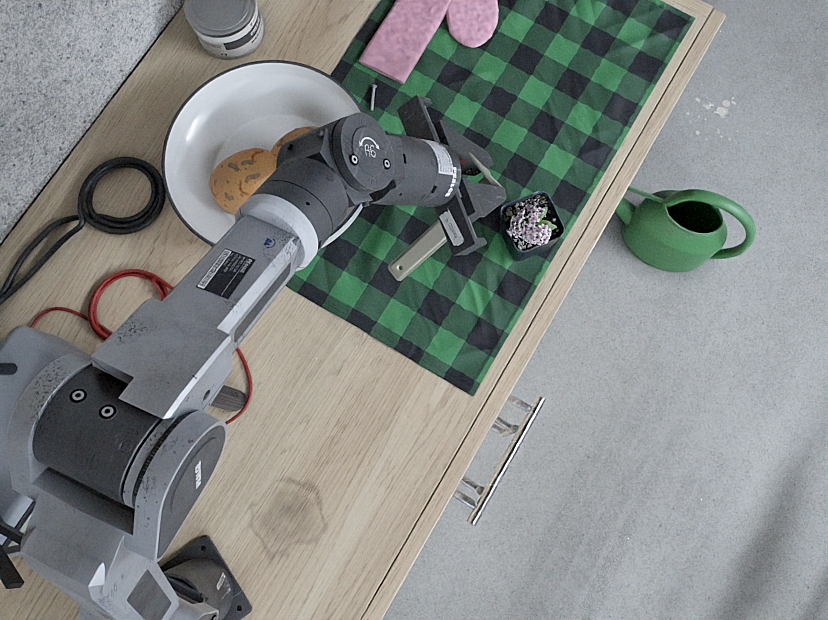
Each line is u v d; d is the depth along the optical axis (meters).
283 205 0.433
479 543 1.555
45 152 0.763
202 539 0.698
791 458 1.586
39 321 0.754
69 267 0.767
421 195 0.568
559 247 0.763
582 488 1.578
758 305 1.665
